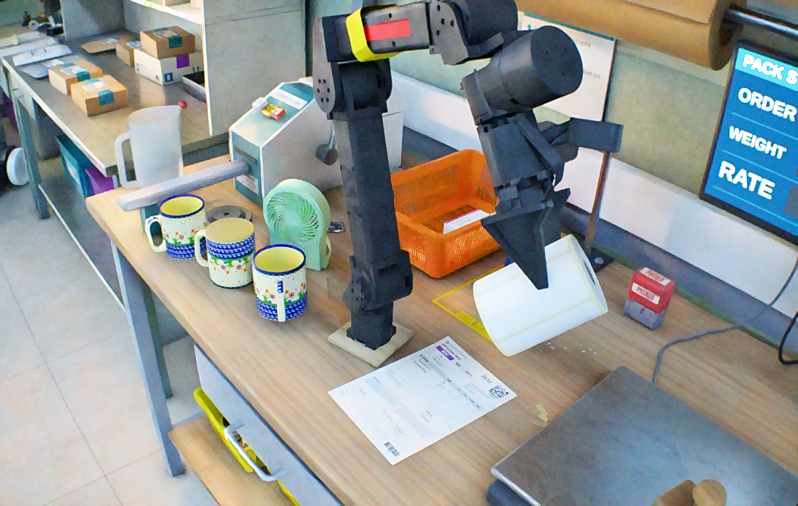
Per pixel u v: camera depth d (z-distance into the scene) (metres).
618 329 1.004
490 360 0.935
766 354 0.955
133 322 1.451
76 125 1.778
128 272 1.387
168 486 1.724
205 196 1.329
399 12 0.646
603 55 1.101
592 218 1.128
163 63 2.034
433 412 0.843
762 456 0.718
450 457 0.782
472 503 0.723
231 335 0.960
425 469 0.765
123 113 1.857
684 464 0.713
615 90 1.117
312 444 0.791
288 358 0.923
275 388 0.871
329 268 1.121
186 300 1.027
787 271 0.920
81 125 1.778
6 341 2.187
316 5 1.711
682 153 1.055
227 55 1.630
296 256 1.013
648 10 0.796
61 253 2.699
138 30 2.714
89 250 2.376
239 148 1.281
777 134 0.730
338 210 1.295
